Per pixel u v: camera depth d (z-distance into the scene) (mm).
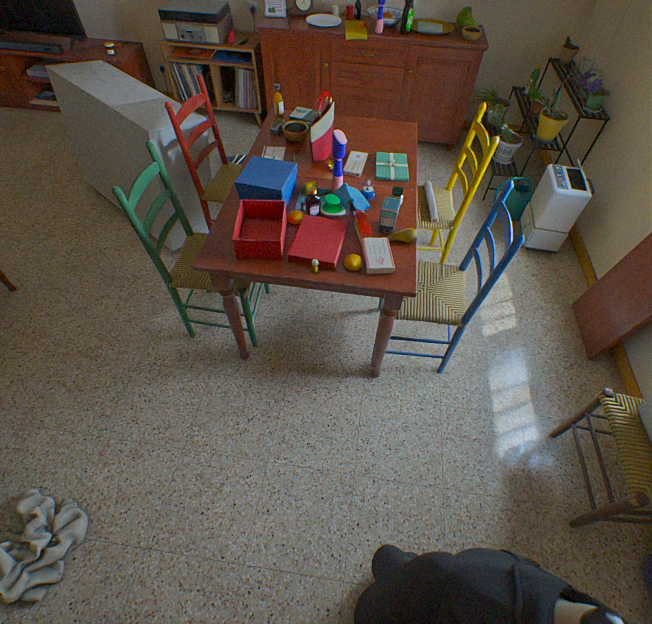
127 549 1579
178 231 2492
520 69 3288
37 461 1776
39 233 2689
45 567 1534
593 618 511
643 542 1640
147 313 2297
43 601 1472
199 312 2311
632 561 1598
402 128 2186
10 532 1605
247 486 1733
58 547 1525
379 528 1646
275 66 3124
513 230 2846
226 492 1716
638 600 1519
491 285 1535
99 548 1579
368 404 1984
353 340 2219
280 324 2273
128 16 3394
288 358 2136
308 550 1592
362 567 1561
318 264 1503
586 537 1646
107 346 2153
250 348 2169
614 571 1575
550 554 1605
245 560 1566
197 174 2174
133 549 1579
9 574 1459
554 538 1641
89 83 2341
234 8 3238
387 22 2881
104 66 2576
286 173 1672
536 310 2391
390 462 1812
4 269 2479
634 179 2219
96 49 3351
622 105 2413
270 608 1475
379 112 3286
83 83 2329
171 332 2220
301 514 1671
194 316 2292
